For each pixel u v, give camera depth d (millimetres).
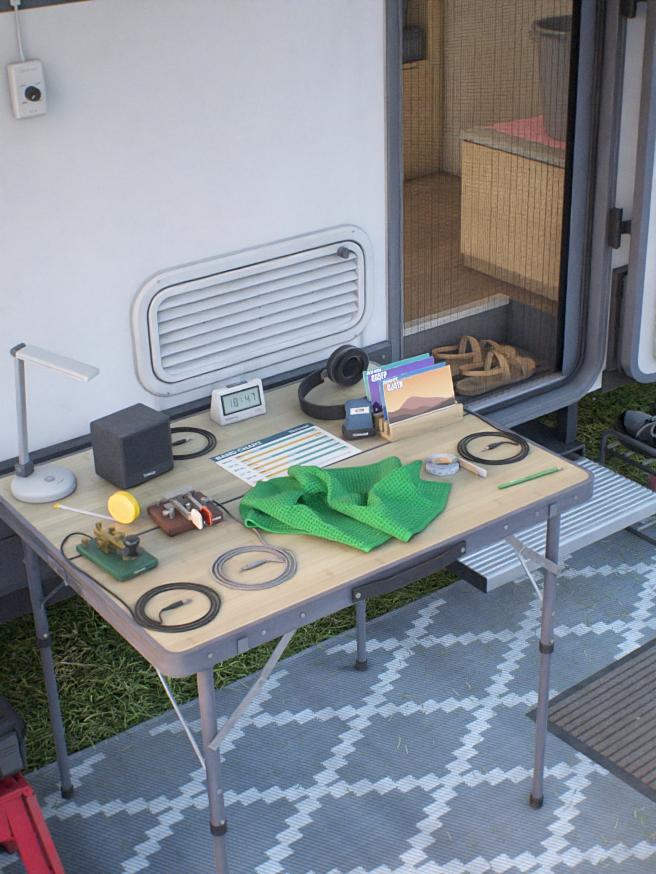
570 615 2984
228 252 2360
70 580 1935
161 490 2126
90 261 2201
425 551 1940
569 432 3181
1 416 2204
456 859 2324
